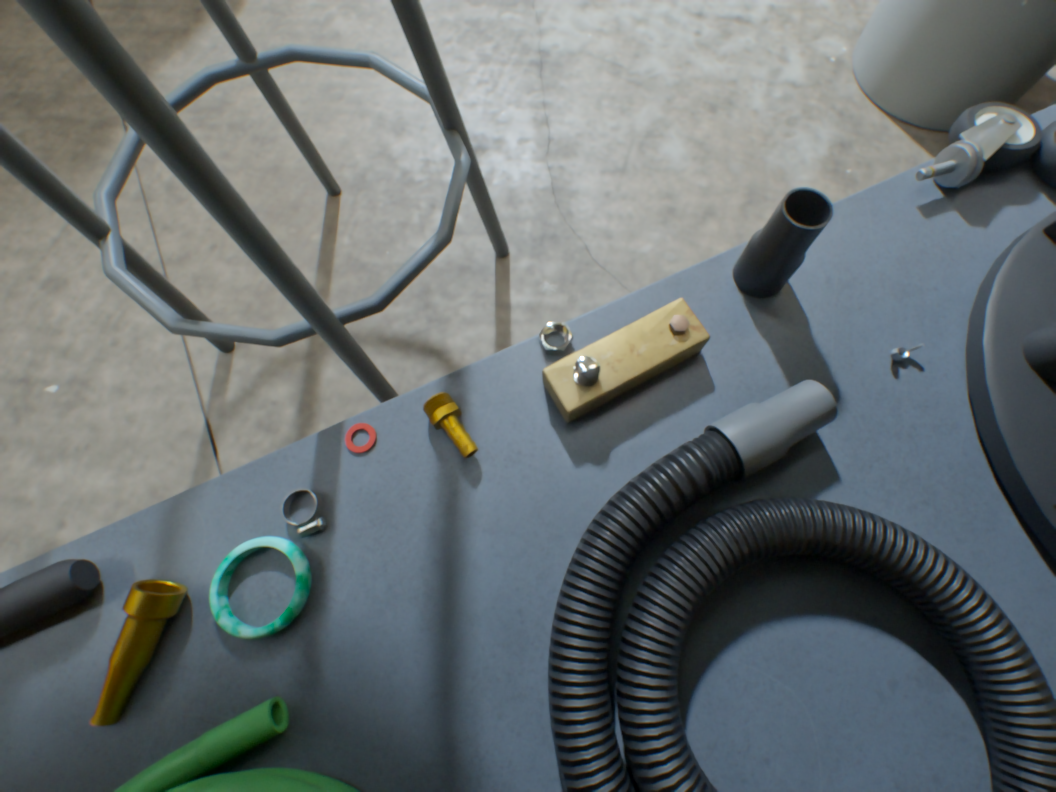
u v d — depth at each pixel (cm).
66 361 64.6
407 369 64.0
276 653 35.4
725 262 45.7
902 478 39.2
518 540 37.9
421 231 70.8
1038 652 35.2
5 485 59.4
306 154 63.9
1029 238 43.2
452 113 45.7
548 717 34.1
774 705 34.2
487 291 67.6
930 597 33.3
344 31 84.0
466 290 67.7
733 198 72.4
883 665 35.0
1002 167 47.1
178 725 34.0
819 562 37.2
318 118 77.8
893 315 43.9
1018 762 30.4
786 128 76.6
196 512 38.7
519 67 81.1
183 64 81.7
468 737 33.7
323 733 33.8
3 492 59.2
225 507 38.8
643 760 30.1
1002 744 31.4
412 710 34.3
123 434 61.4
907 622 35.9
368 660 35.3
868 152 75.0
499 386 41.9
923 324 43.6
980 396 39.8
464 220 71.4
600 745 30.2
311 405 62.5
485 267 68.9
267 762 33.3
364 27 84.2
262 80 52.7
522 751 33.4
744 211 71.7
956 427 40.5
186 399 62.8
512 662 35.2
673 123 77.0
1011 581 36.7
